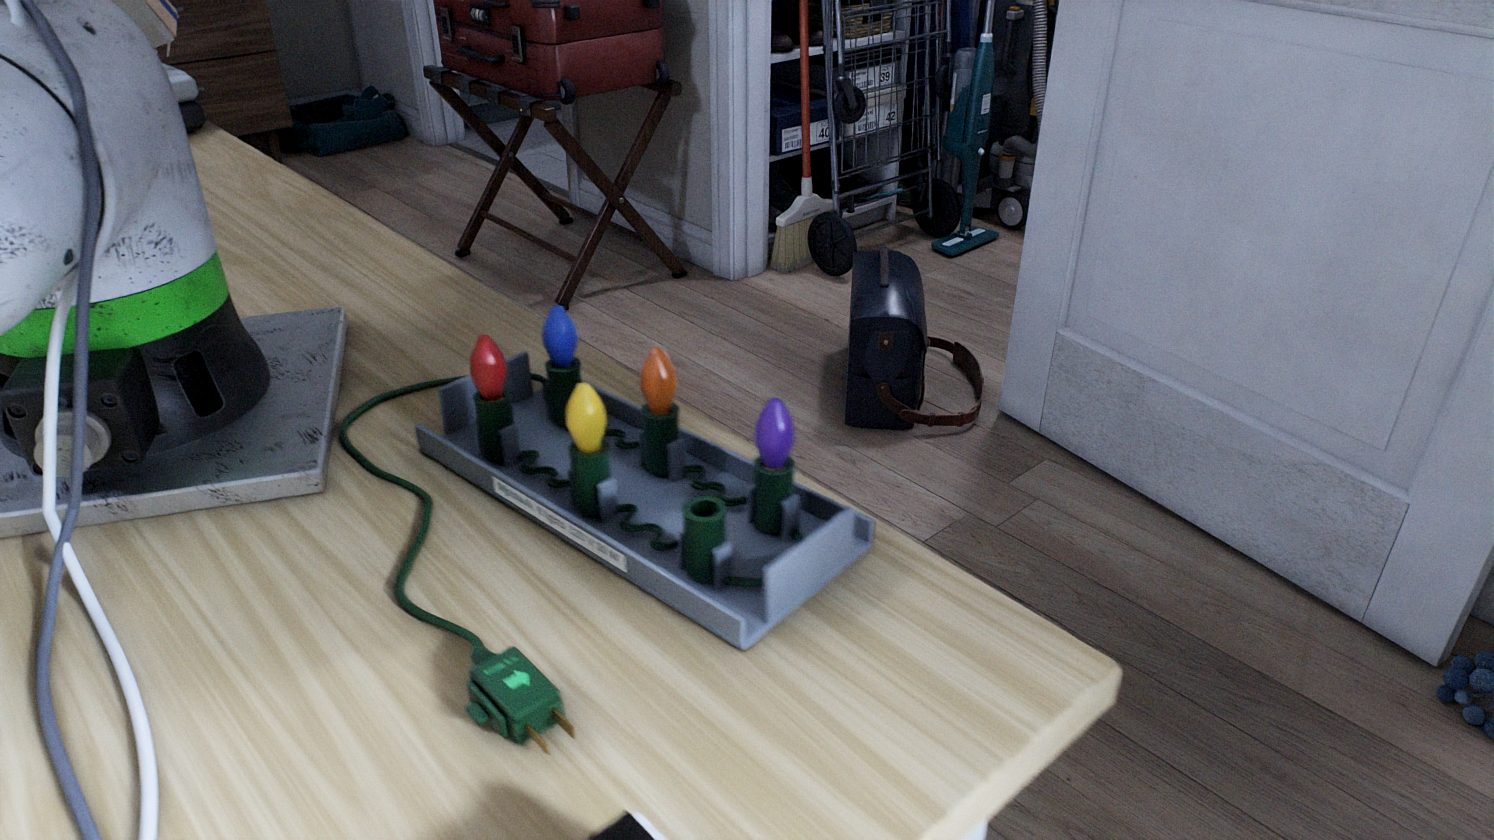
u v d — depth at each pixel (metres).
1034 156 2.870
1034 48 2.770
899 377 2.027
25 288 0.423
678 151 2.731
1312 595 1.645
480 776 0.426
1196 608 1.618
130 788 0.421
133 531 0.570
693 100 2.612
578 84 2.322
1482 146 1.262
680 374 2.284
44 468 0.520
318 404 0.659
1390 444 1.464
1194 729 1.406
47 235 0.432
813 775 0.427
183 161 0.591
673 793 0.419
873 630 0.502
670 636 0.498
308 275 0.881
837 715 0.455
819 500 0.566
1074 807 1.296
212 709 0.458
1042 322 1.960
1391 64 1.323
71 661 0.483
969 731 0.447
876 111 2.685
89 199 0.466
